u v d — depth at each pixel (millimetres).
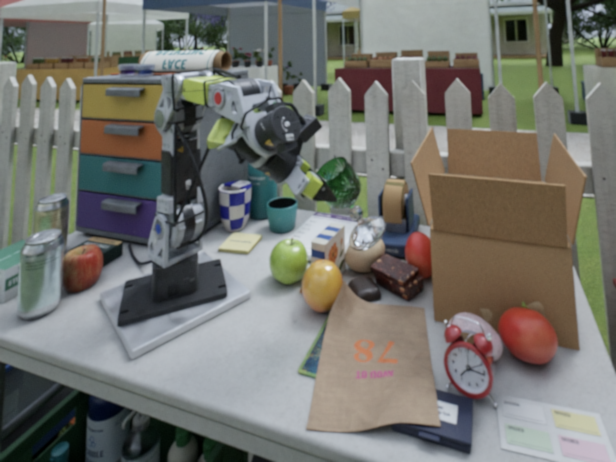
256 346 632
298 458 488
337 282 702
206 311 697
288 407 526
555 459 453
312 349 619
